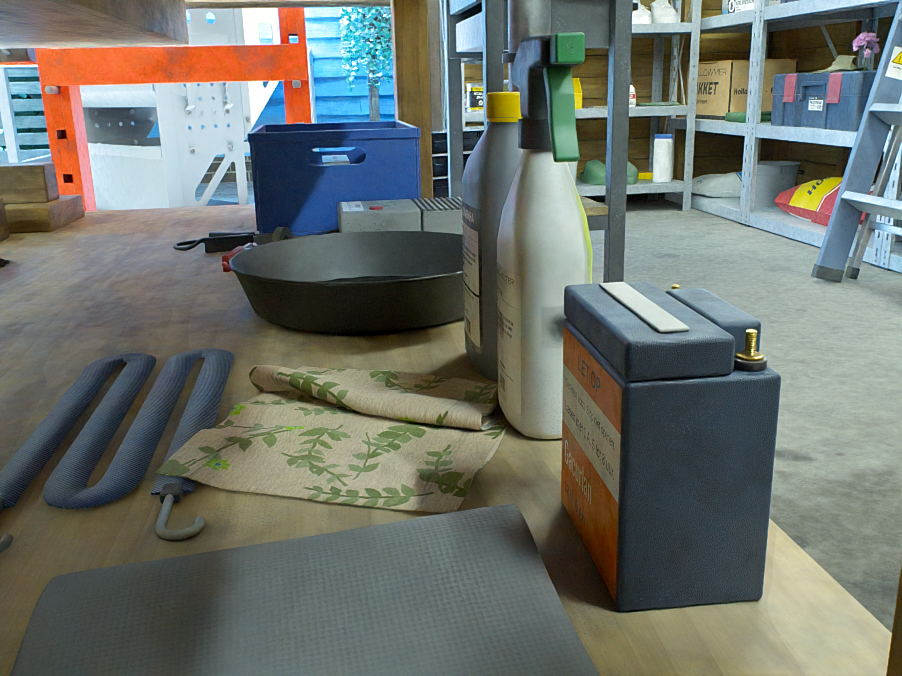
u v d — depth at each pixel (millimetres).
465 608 387
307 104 2055
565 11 1696
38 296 1060
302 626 378
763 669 357
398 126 1716
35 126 5191
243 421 634
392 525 443
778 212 3325
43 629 379
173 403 671
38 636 376
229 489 528
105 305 1006
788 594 409
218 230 1532
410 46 1777
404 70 1789
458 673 351
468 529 430
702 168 4203
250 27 2744
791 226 3022
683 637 379
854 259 2349
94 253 1339
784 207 3229
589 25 1710
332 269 1080
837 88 2728
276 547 429
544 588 398
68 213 1653
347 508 504
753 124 3230
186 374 739
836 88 2734
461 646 366
